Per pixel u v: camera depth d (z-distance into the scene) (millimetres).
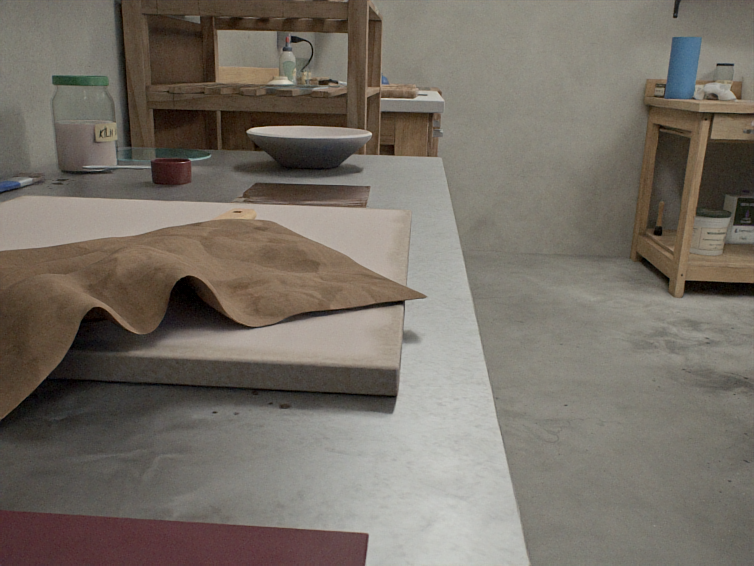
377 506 252
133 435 296
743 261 3228
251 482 264
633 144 3792
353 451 288
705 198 3848
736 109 2959
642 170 3779
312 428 305
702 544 1524
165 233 529
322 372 335
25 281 368
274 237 536
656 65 3674
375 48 1773
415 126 1913
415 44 3720
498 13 3652
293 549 203
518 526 243
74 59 1181
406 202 844
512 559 226
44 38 1085
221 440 294
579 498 1678
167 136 1574
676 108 3232
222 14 1315
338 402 330
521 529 241
